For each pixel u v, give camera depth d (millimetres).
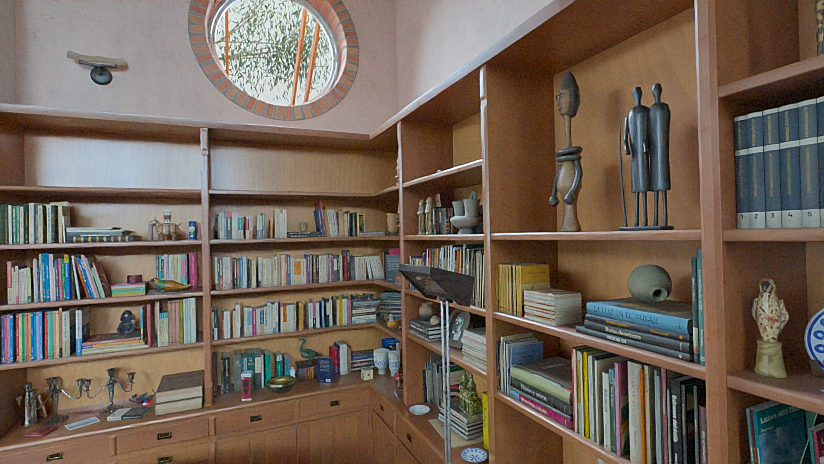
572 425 1415
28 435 2313
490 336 1779
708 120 963
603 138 1702
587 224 1784
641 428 1165
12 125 2492
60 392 2535
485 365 1879
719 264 951
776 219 909
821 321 955
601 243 1719
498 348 1781
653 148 1237
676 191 1430
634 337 1181
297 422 2901
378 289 3609
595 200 1743
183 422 2590
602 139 1706
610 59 1665
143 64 2921
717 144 953
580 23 1465
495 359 1780
